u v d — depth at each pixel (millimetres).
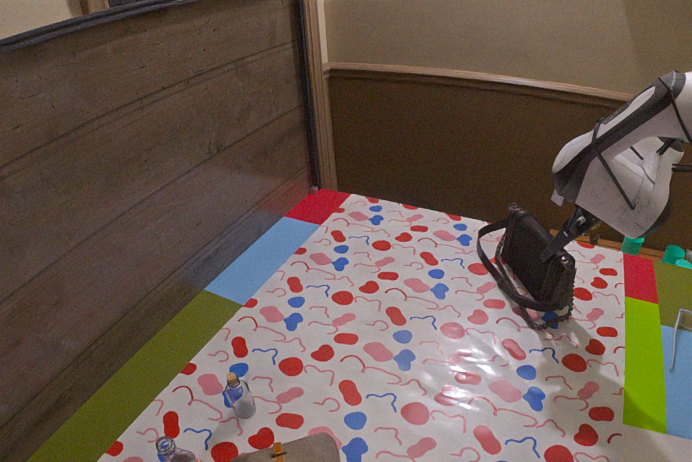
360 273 989
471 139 1658
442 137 1704
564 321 827
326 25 1628
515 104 1510
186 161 833
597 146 495
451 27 1448
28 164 532
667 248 1397
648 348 745
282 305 911
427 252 1043
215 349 810
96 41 583
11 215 521
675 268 933
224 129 913
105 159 658
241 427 665
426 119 1689
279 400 711
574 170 537
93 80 599
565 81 1387
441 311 876
